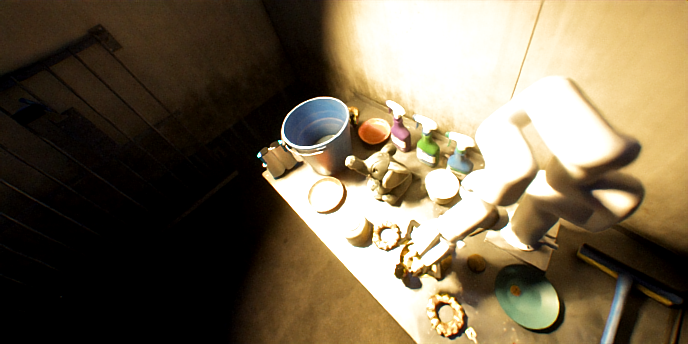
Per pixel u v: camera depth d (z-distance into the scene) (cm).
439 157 108.5
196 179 177.3
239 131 184.8
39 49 102.1
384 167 87.7
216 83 158.7
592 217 54.0
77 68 112.5
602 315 65.8
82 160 128.0
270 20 165.2
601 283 70.1
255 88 178.9
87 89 117.9
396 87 114.9
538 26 59.0
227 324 152.3
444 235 65.4
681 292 60.0
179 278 177.6
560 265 75.0
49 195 113.4
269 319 149.6
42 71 105.3
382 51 105.6
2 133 104.5
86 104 120.0
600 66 55.2
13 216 117.9
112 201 145.9
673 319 61.7
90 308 163.1
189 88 149.1
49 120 106.7
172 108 147.3
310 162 105.1
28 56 100.8
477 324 70.3
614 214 47.0
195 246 191.6
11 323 135.1
